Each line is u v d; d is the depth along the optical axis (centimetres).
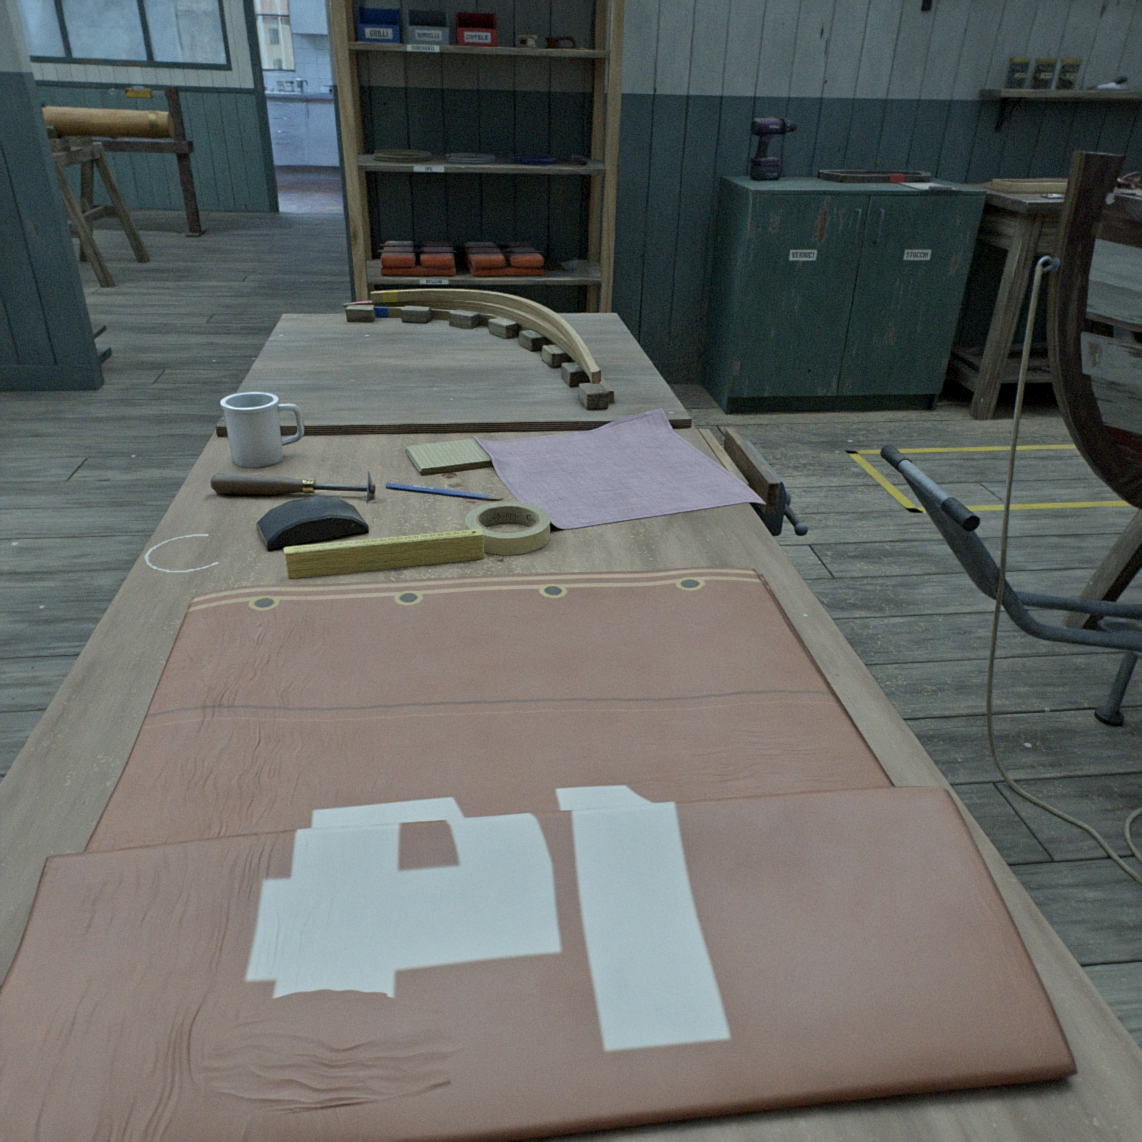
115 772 79.5
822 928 61.7
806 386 396.6
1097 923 164.2
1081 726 213.7
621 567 114.2
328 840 65.4
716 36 371.4
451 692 89.2
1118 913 166.4
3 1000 56.3
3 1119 51.3
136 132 556.8
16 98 352.0
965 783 195.6
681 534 122.8
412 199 385.4
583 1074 54.8
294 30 1066.8
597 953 60.7
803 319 382.5
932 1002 57.7
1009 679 229.3
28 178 364.6
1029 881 172.2
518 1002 57.8
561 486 135.4
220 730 82.6
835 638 101.1
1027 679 229.5
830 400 406.5
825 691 90.8
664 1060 55.6
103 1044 54.0
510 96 371.9
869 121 393.7
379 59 360.3
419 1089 53.7
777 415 401.0
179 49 1100.3
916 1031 56.7
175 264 649.3
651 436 154.8
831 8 372.2
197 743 81.2
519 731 84.2
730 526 125.3
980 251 426.3
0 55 345.3
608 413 159.5
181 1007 55.7
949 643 243.1
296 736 82.7
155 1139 51.0
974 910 62.3
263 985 57.5
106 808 74.7
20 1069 53.0
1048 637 191.2
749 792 77.4
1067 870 174.9
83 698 88.4
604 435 154.7
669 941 61.6
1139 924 164.4
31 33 930.6
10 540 280.1
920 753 84.4
